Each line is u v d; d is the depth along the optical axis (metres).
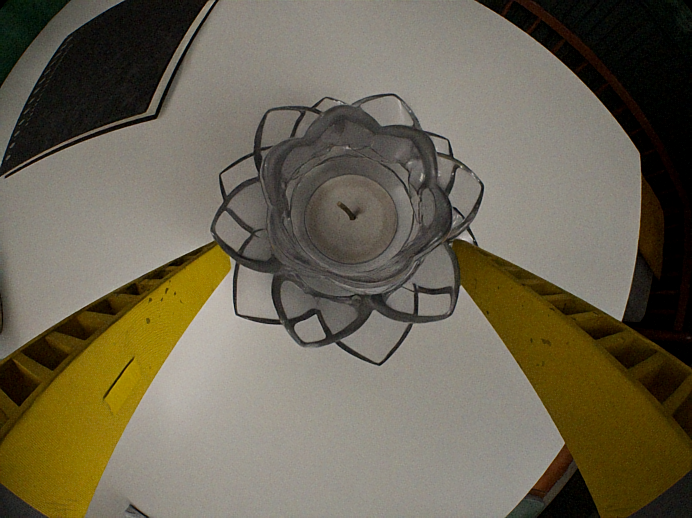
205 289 0.078
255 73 0.127
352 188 0.104
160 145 0.122
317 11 0.134
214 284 0.085
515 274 0.066
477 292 0.078
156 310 0.051
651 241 0.523
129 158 0.120
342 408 0.116
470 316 0.123
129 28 0.113
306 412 0.115
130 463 0.105
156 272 0.062
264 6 0.133
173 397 0.112
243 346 0.116
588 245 0.130
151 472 0.106
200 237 0.119
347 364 0.118
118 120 0.108
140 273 0.116
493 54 0.139
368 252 0.102
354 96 0.128
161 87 0.117
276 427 0.114
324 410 0.116
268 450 0.113
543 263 0.127
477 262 0.078
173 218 0.119
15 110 0.115
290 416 0.115
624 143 0.144
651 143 0.511
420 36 0.136
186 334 0.115
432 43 0.136
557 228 0.129
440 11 0.141
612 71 0.450
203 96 0.125
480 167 0.129
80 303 0.112
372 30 0.134
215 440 0.111
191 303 0.068
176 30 0.113
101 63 0.109
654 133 0.439
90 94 0.107
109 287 0.114
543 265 0.127
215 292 0.118
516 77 0.138
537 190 0.130
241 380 0.115
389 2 0.138
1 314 0.098
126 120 0.117
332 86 0.128
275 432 0.114
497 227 0.127
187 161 0.122
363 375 0.118
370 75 0.130
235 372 0.115
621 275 0.131
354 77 0.130
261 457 0.112
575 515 0.387
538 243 0.128
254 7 0.133
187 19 0.114
